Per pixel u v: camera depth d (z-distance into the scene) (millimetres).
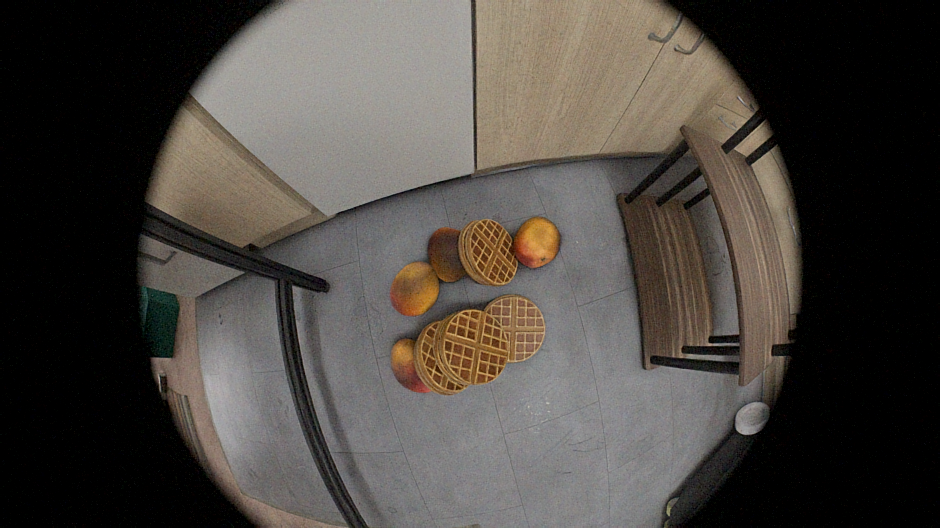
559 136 515
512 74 322
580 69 312
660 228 653
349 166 446
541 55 283
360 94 290
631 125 482
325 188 483
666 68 270
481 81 329
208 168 246
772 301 233
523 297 624
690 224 655
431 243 589
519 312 598
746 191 298
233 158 271
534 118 443
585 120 462
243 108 199
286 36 138
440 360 473
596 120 463
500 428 560
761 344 216
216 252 255
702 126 453
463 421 568
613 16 184
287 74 195
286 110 252
